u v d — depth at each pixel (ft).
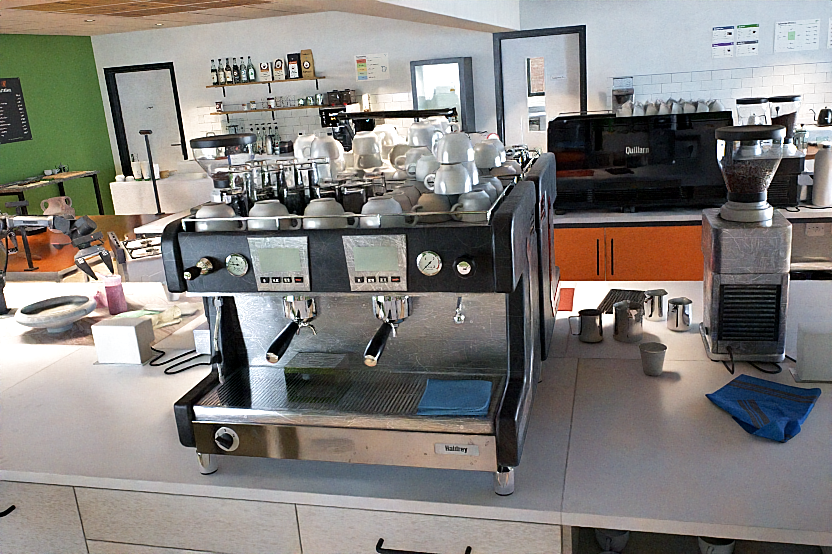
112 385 7.832
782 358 7.043
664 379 6.926
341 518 5.538
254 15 28.072
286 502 5.598
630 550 5.978
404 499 5.341
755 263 6.823
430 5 13.969
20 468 6.234
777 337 6.984
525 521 5.137
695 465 5.474
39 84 28.888
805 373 6.638
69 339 9.399
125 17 24.990
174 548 6.041
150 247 14.288
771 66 25.687
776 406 6.192
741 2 25.369
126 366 8.337
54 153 29.647
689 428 6.007
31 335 9.678
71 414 7.204
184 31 30.611
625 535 5.864
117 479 5.948
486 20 20.126
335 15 28.897
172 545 6.030
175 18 26.654
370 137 7.104
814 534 4.652
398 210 5.258
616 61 26.873
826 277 13.375
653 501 5.081
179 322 9.655
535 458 5.745
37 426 7.002
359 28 28.811
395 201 5.293
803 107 25.811
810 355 6.584
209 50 30.578
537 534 5.165
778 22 25.246
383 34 28.650
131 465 6.136
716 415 6.181
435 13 14.500
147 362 8.372
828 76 25.357
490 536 5.263
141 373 8.097
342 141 28.754
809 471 5.283
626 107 13.899
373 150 7.118
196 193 24.280
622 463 5.578
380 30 28.635
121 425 6.882
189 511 5.884
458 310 5.251
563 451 5.813
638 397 6.611
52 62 29.563
